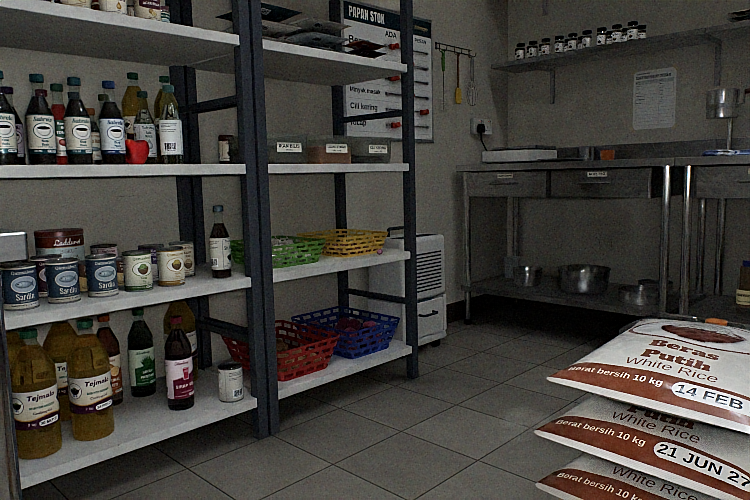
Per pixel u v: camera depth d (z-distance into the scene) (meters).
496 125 3.566
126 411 1.813
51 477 1.469
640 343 1.094
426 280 2.756
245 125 1.797
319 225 2.624
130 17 1.534
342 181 2.647
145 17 1.634
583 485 1.063
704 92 2.883
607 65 3.194
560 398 2.202
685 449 0.951
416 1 2.984
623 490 1.029
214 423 2.052
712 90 2.628
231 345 2.193
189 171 1.679
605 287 2.972
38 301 1.487
